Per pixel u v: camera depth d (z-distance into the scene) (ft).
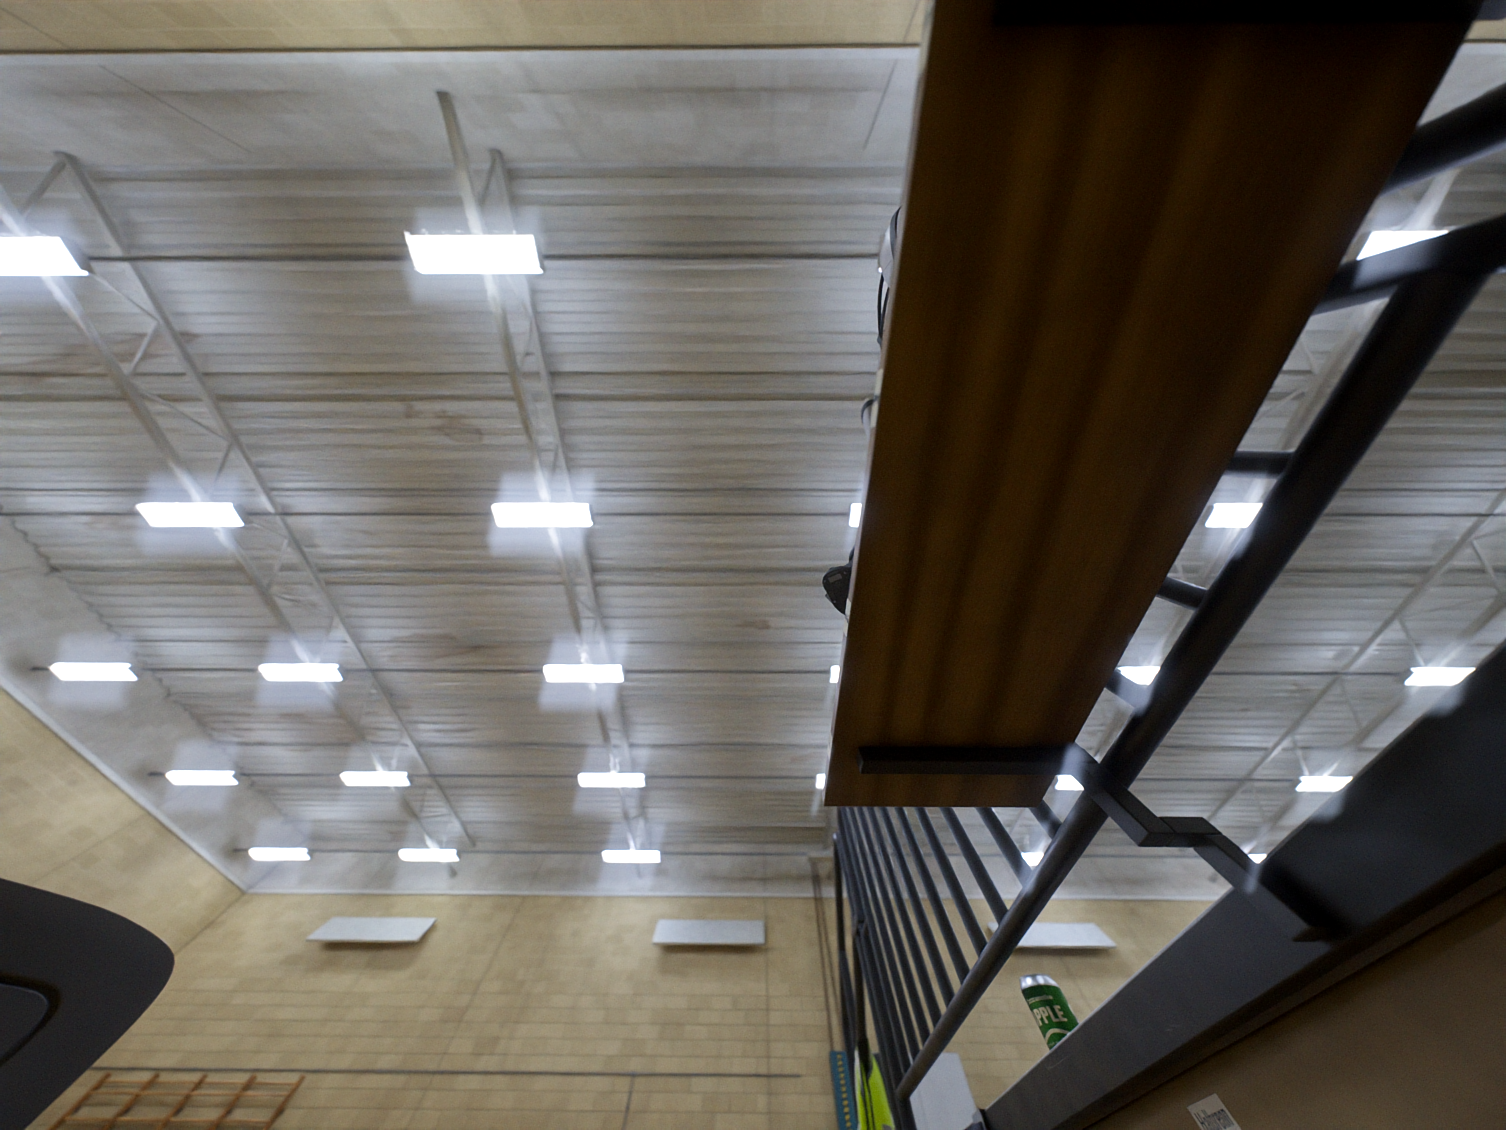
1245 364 0.955
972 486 1.099
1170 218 0.830
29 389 19.216
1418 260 0.799
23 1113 1.142
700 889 33.776
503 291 17.674
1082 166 0.794
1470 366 18.696
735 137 14.347
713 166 15.734
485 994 27.332
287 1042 25.143
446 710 29.800
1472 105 0.743
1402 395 0.866
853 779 1.697
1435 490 21.625
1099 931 30.311
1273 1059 1.201
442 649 27.074
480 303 17.808
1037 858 31.757
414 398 19.818
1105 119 0.763
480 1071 23.935
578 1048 24.886
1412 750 0.887
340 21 10.407
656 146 14.778
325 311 17.992
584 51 11.118
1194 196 0.814
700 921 31.147
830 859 32.040
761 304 17.752
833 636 26.521
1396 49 0.719
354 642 26.053
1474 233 0.738
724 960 29.127
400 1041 25.182
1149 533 1.161
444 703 29.461
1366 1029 1.019
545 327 18.223
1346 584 24.393
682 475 21.532
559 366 18.966
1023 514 1.136
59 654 24.539
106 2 9.957
